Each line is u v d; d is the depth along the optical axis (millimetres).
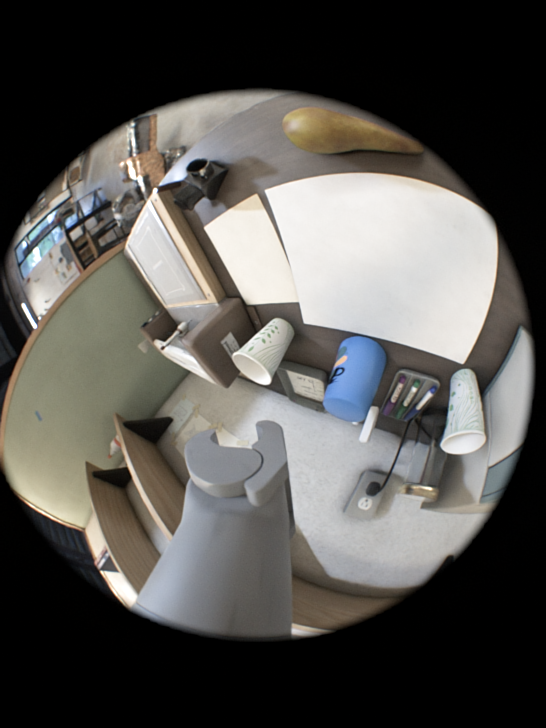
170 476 470
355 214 108
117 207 513
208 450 114
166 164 469
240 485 76
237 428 581
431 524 122
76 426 440
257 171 114
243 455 102
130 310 589
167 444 631
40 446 238
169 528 211
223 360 333
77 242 2100
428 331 142
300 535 283
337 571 163
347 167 68
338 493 331
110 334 542
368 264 144
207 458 102
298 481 394
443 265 78
